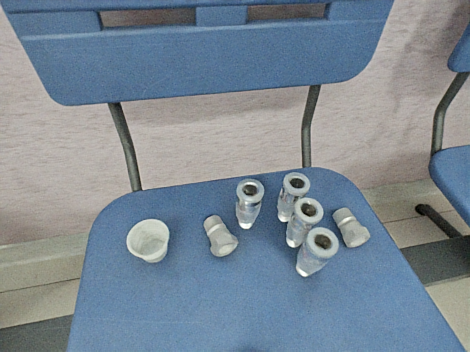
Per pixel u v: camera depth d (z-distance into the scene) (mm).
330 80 372
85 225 701
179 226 371
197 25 291
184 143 544
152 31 285
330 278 333
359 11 315
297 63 344
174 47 300
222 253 340
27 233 677
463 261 419
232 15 291
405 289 328
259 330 295
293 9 383
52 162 513
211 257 345
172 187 414
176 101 463
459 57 391
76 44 278
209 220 351
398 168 801
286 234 369
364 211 398
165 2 268
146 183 618
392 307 315
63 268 755
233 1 280
